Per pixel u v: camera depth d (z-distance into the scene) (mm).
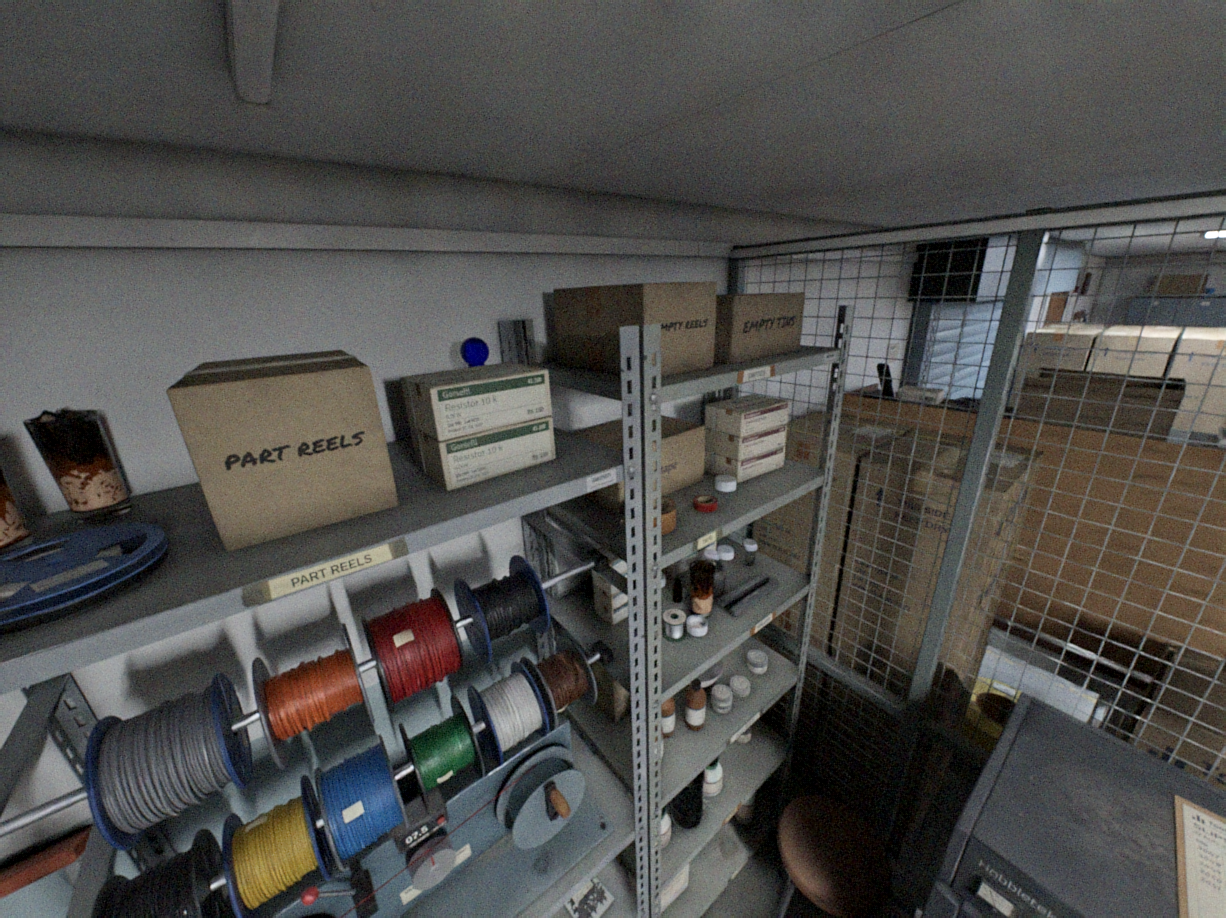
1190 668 1093
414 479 735
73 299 635
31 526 623
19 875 676
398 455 853
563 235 1059
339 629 979
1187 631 1331
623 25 412
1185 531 1290
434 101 554
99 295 650
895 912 1544
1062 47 474
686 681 1061
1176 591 1332
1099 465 1403
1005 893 755
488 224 964
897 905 1506
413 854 921
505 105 575
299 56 437
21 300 606
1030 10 406
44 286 616
